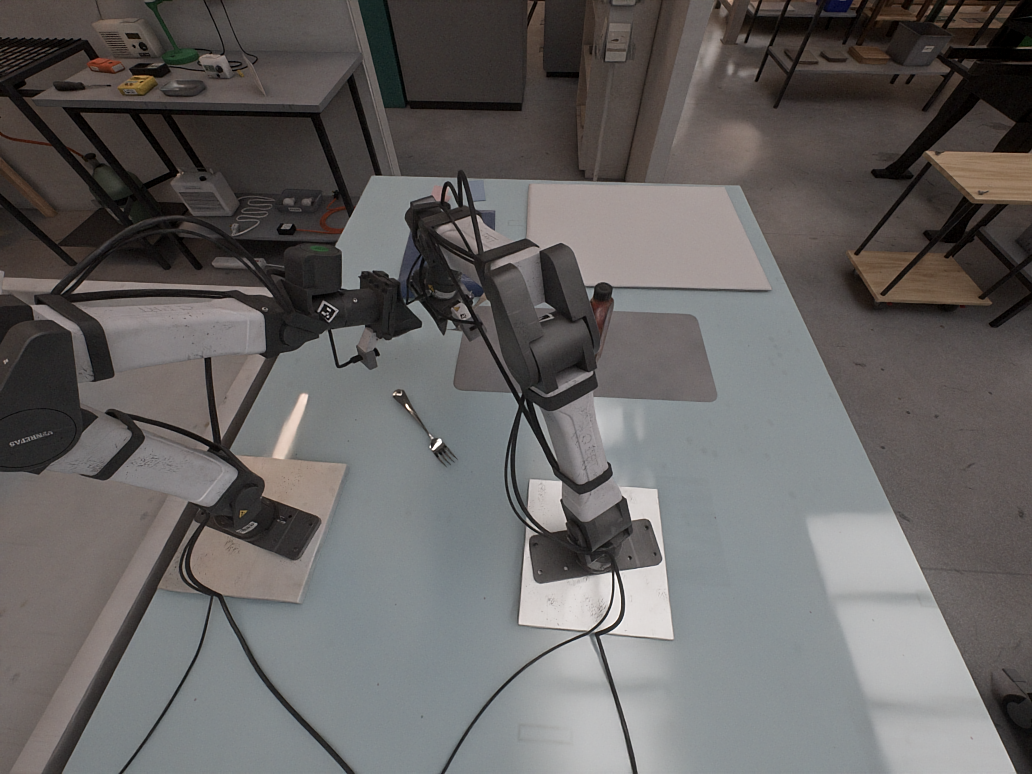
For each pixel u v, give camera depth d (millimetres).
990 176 1718
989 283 2304
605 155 2839
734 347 893
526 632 586
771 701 540
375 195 1252
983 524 1532
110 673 617
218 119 2237
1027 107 2081
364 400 817
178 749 514
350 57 1894
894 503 1580
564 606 590
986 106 3660
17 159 2497
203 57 1698
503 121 3525
